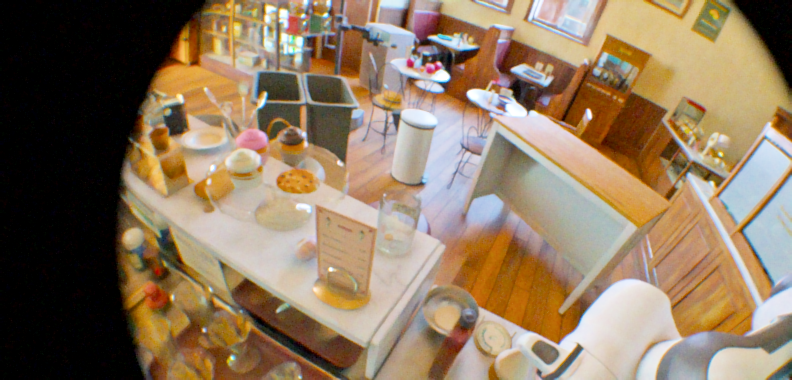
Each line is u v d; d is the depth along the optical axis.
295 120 1.590
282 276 0.561
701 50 4.349
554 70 5.332
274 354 0.698
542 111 4.738
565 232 2.340
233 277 0.635
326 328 0.596
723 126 4.822
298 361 0.693
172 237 0.662
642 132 5.383
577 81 4.333
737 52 4.128
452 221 2.608
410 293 0.627
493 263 2.375
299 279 0.569
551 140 2.148
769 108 4.346
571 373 0.340
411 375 0.660
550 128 2.355
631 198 1.826
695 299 1.963
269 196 0.700
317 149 1.771
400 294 0.617
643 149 5.540
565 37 4.979
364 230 0.469
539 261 2.565
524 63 5.435
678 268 2.323
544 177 2.355
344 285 0.567
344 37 4.419
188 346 0.636
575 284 2.487
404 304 0.603
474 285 2.149
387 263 0.664
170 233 0.654
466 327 0.560
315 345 0.667
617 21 4.578
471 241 2.490
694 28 4.211
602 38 4.796
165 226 0.646
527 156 2.422
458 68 4.829
